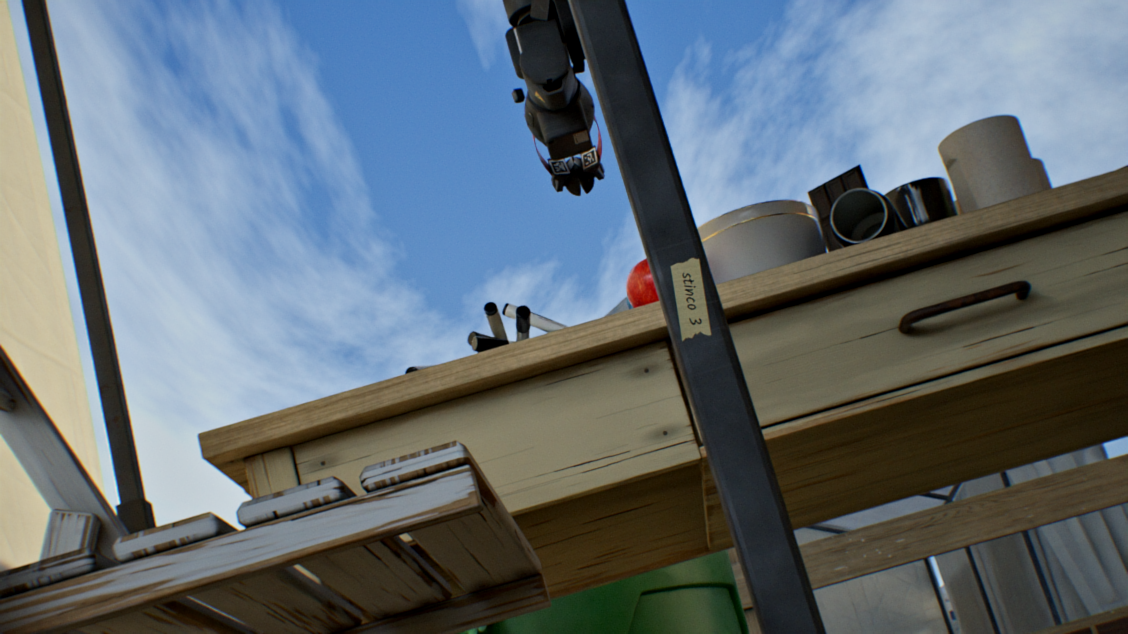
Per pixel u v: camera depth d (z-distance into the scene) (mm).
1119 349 1765
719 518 2052
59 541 1242
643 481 2285
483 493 931
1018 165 1782
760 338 1758
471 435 1761
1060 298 1740
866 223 1880
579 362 1773
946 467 2128
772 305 1765
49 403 2410
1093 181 1737
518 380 1775
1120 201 1747
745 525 1116
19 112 2673
